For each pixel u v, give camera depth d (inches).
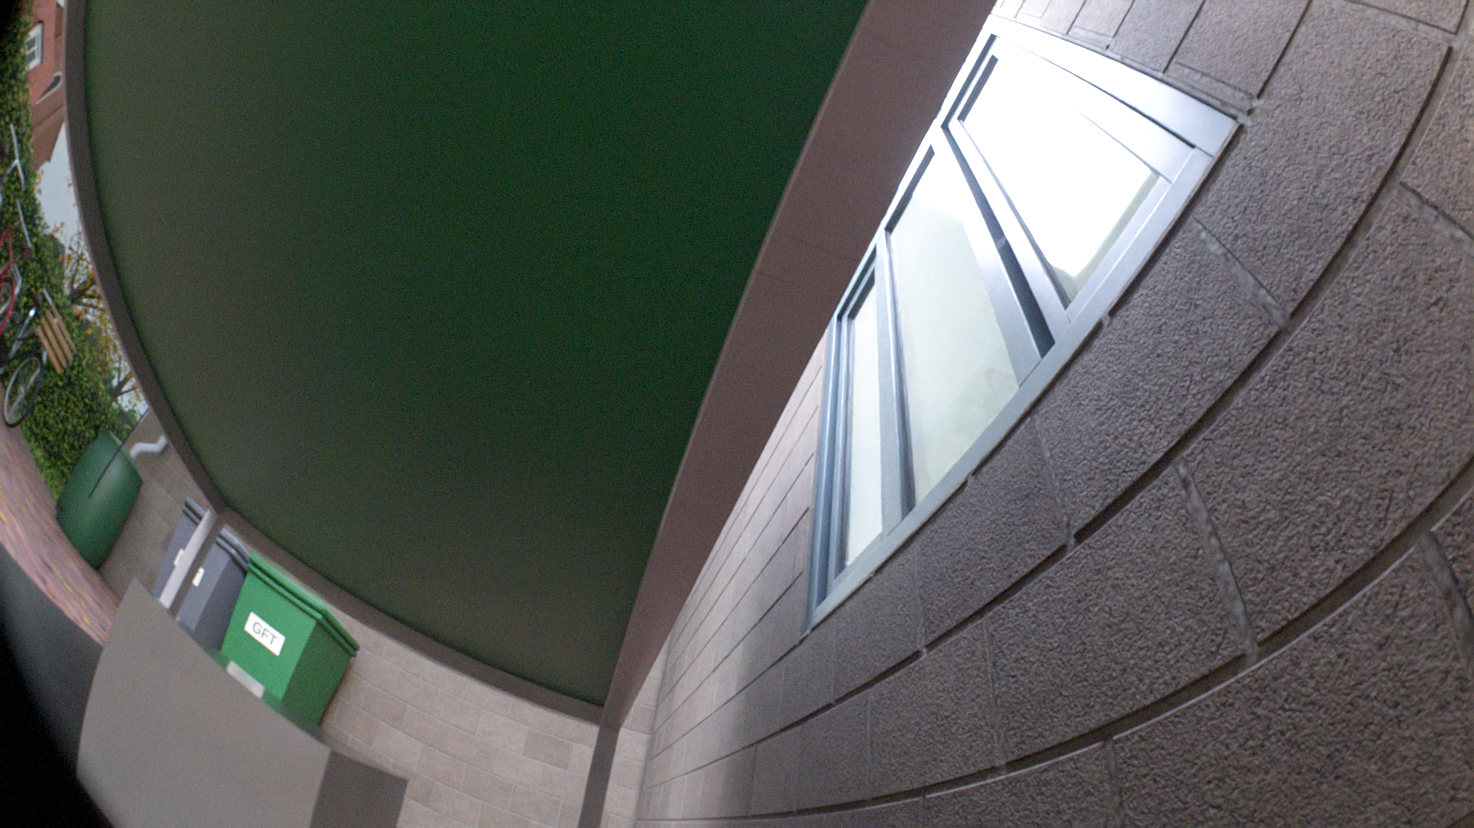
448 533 22.67
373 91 10.25
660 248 12.94
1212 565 13.29
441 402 16.78
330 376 16.66
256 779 5.52
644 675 26.53
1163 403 18.06
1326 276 12.41
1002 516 25.23
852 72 8.71
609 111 10.96
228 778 4.65
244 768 5.45
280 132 10.56
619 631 27.02
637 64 10.35
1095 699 14.88
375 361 15.88
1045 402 25.70
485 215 12.47
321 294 14.20
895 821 20.51
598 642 28.67
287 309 14.72
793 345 12.11
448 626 32.66
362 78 10.00
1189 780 9.79
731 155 11.54
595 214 12.44
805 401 77.99
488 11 9.42
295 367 16.62
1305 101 13.98
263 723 7.19
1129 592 15.98
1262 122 16.17
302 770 7.06
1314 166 13.39
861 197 10.05
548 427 16.99
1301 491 11.21
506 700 97.95
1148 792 10.73
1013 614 21.25
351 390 17.00
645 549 21.03
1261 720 8.94
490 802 76.14
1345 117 12.07
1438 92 8.15
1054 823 12.98
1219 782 8.88
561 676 35.16
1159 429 17.79
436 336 14.97
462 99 10.62
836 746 29.67
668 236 12.75
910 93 8.87
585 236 12.80
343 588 34.13
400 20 9.24
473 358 15.41
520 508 20.21
